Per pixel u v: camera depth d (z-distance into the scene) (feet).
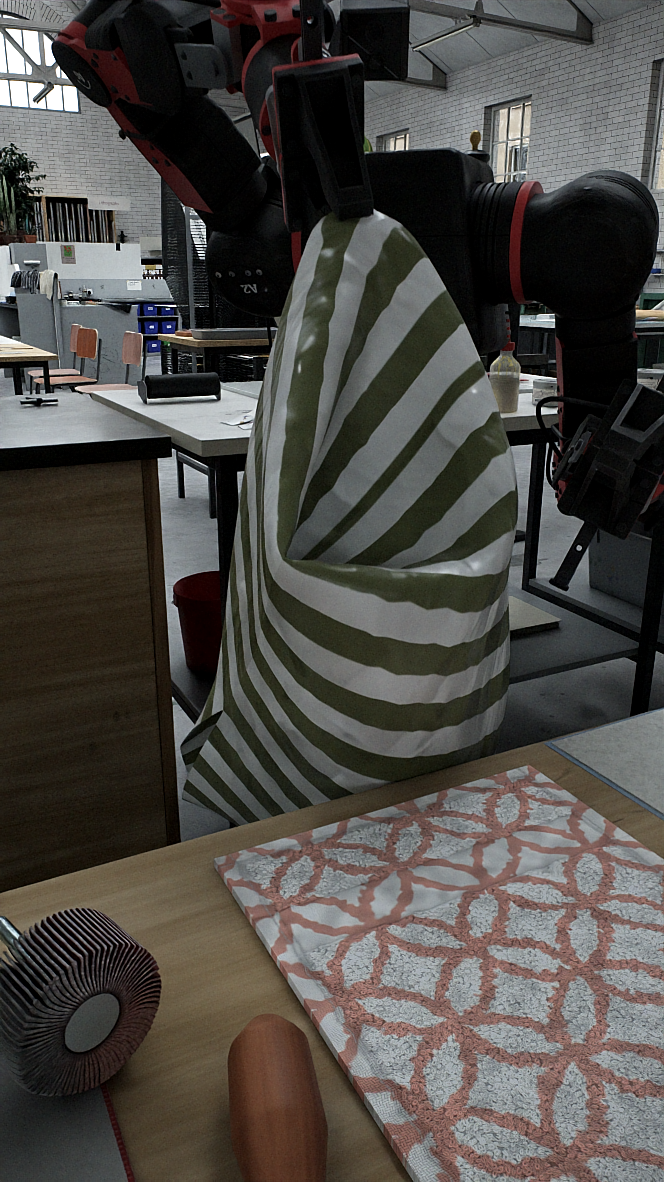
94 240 70.902
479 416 1.434
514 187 2.411
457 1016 0.986
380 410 1.502
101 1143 0.844
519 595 8.358
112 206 59.334
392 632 1.279
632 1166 0.819
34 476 4.632
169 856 1.281
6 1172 0.816
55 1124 0.863
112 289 48.253
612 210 2.234
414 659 1.318
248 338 14.312
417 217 2.424
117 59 2.068
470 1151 0.832
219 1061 0.944
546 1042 0.953
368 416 1.505
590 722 8.064
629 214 2.236
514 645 7.198
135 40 1.949
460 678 1.418
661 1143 0.841
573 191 2.276
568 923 1.131
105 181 70.287
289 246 2.630
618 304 2.368
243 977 1.059
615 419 1.756
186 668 6.737
